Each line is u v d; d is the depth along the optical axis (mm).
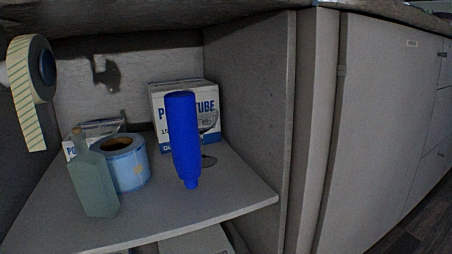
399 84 456
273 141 444
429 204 979
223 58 630
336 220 473
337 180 421
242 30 496
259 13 412
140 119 770
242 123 572
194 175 447
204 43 789
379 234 691
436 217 881
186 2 273
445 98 686
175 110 394
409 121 538
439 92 630
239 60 533
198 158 445
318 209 449
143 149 472
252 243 658
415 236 797
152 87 642
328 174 417
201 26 683
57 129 606
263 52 428
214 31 672
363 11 324
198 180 503
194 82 708
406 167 623
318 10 312
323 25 324
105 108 696
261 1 287
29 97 193
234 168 559
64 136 639
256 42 446
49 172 473
